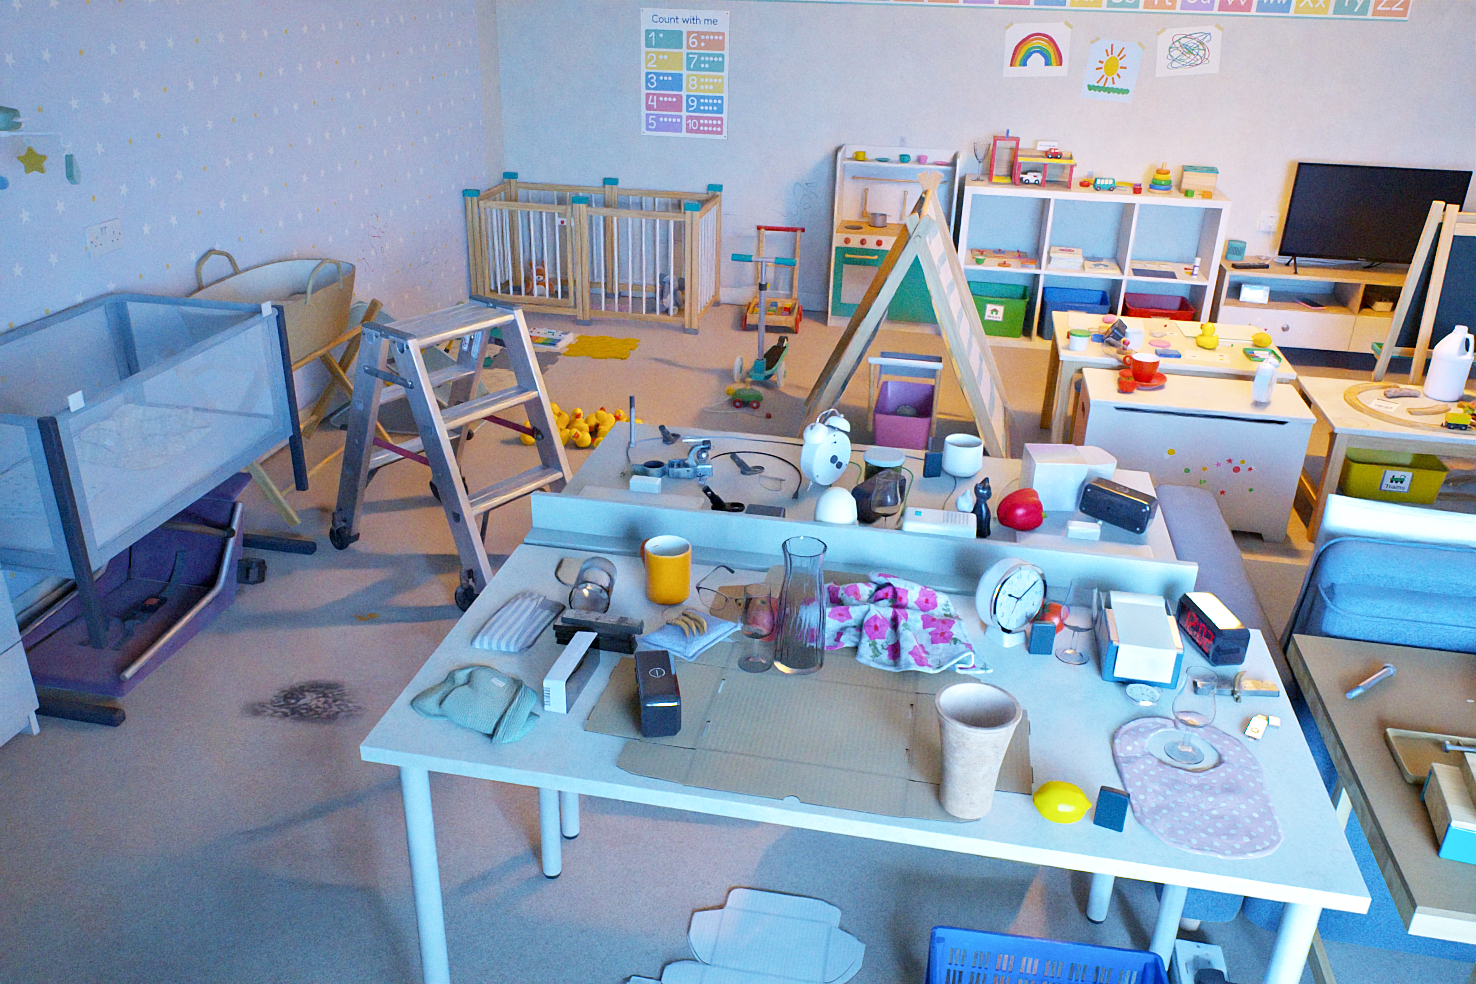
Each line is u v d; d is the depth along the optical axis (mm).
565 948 2224
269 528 3790
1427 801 1513
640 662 1669
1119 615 1816
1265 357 4084
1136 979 2050
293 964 2174
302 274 4155
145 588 3343
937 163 5734
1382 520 2037
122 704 2901
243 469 4163
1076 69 5545
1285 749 1636
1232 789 1547
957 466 2449
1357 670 1825
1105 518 2262
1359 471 3845
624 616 1922
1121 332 4159
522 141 6219
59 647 3055
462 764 1573
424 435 3253
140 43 3447
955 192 5609
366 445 3458
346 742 2783
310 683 3002
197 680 3002
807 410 4669
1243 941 2279
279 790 2620
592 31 5915
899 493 2322
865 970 2193
